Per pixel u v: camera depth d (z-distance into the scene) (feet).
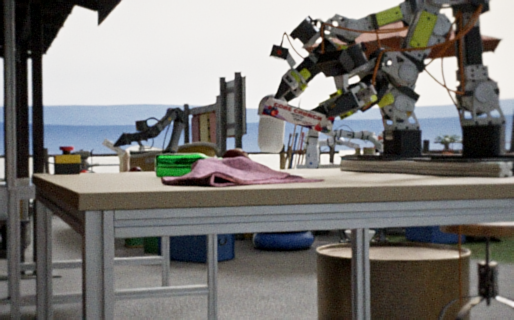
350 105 5.696
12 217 13.732
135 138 16.201
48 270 7.841
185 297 17.728
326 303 14.167
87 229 4.121
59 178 6.453
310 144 31.068
